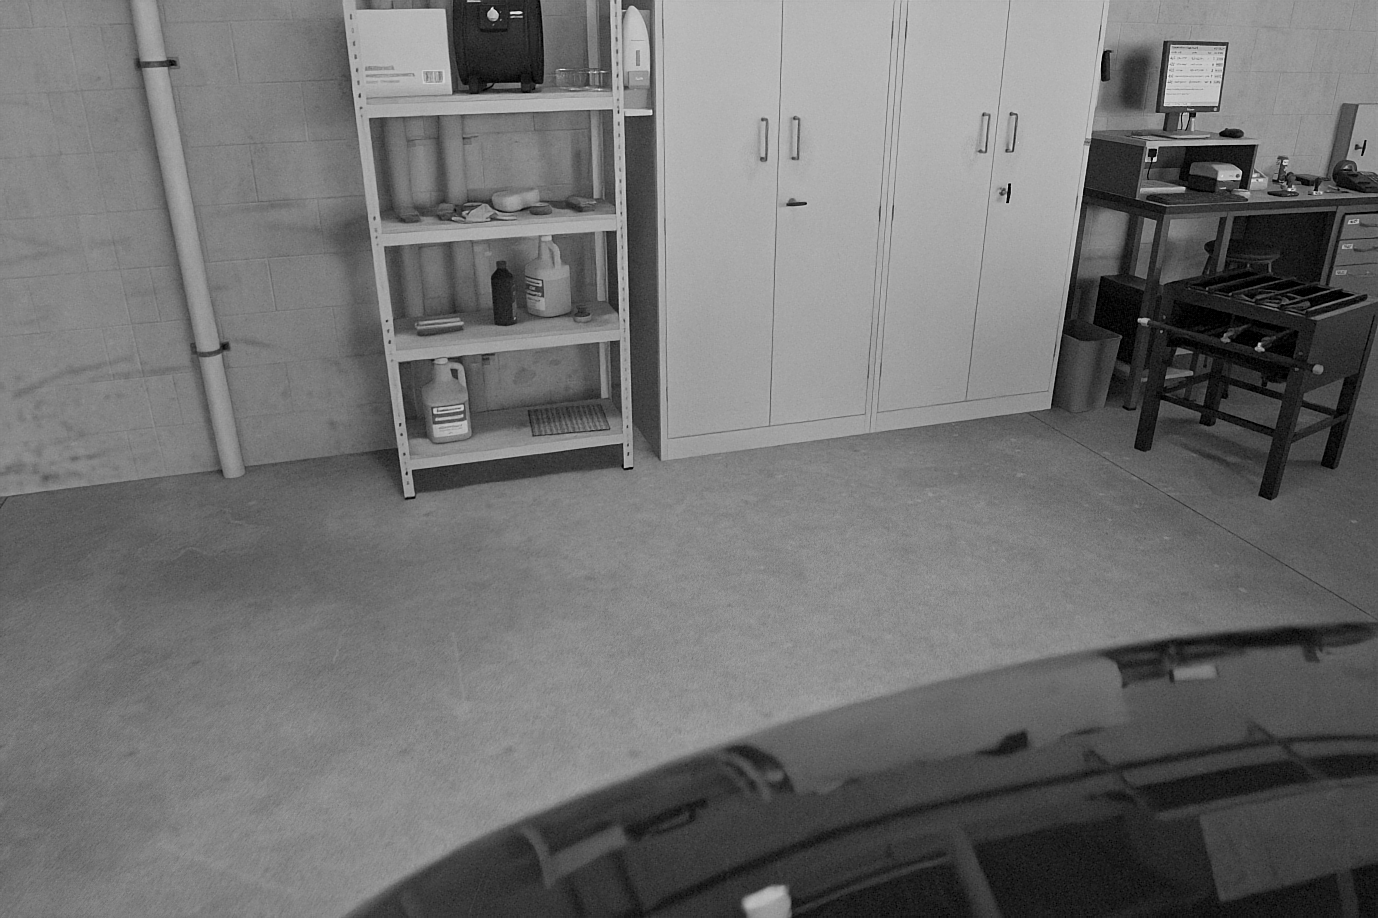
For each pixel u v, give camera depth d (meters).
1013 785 0.754
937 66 3.550
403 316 3.756
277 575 3.033
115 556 3.136
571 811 0.852
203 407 3.650
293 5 3.232
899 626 2.778
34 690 2.488
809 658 2.640
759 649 2.679
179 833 2.046
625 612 2.848
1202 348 3.700
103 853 1.989
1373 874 0.602
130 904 1.871
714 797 0.809
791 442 3.986
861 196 3.659
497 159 3.639
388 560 3.122
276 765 2.246
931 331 3.990
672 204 3.445
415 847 2.023
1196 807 0.696
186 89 3.228
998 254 3.947
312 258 3.569
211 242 3.439
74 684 2.514
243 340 3.603
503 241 3.766
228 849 2.009
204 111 3.271
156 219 3.353
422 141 3.510
